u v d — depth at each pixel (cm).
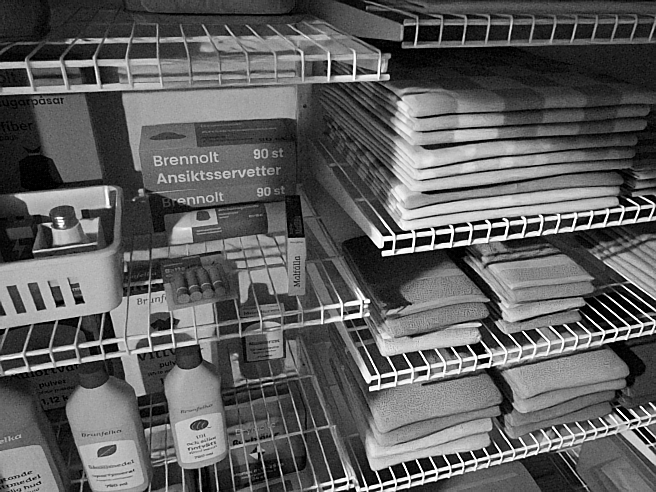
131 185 89.3
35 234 66.8
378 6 57.5
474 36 93.4
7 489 71.9
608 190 67.6
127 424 71.9
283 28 83.4
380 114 63.7
